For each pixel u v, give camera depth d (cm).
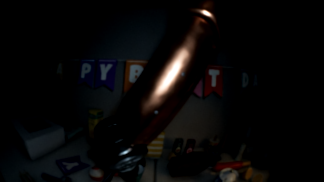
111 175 11.5
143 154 10.7
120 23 79.3
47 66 60.7
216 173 19.6
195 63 8.7
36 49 105.6
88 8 92.6
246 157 16.6
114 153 8.9
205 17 8.2
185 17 9.6
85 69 49.5
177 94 9.0
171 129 59.0
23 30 74.9
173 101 9.1
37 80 96.3
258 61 129.3
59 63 55.0
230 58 55.9
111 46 77.3
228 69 55.4
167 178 26.8
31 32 90.0
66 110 78.1
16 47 69.3
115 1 85.7
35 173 11.4
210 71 36.8
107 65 47.0
